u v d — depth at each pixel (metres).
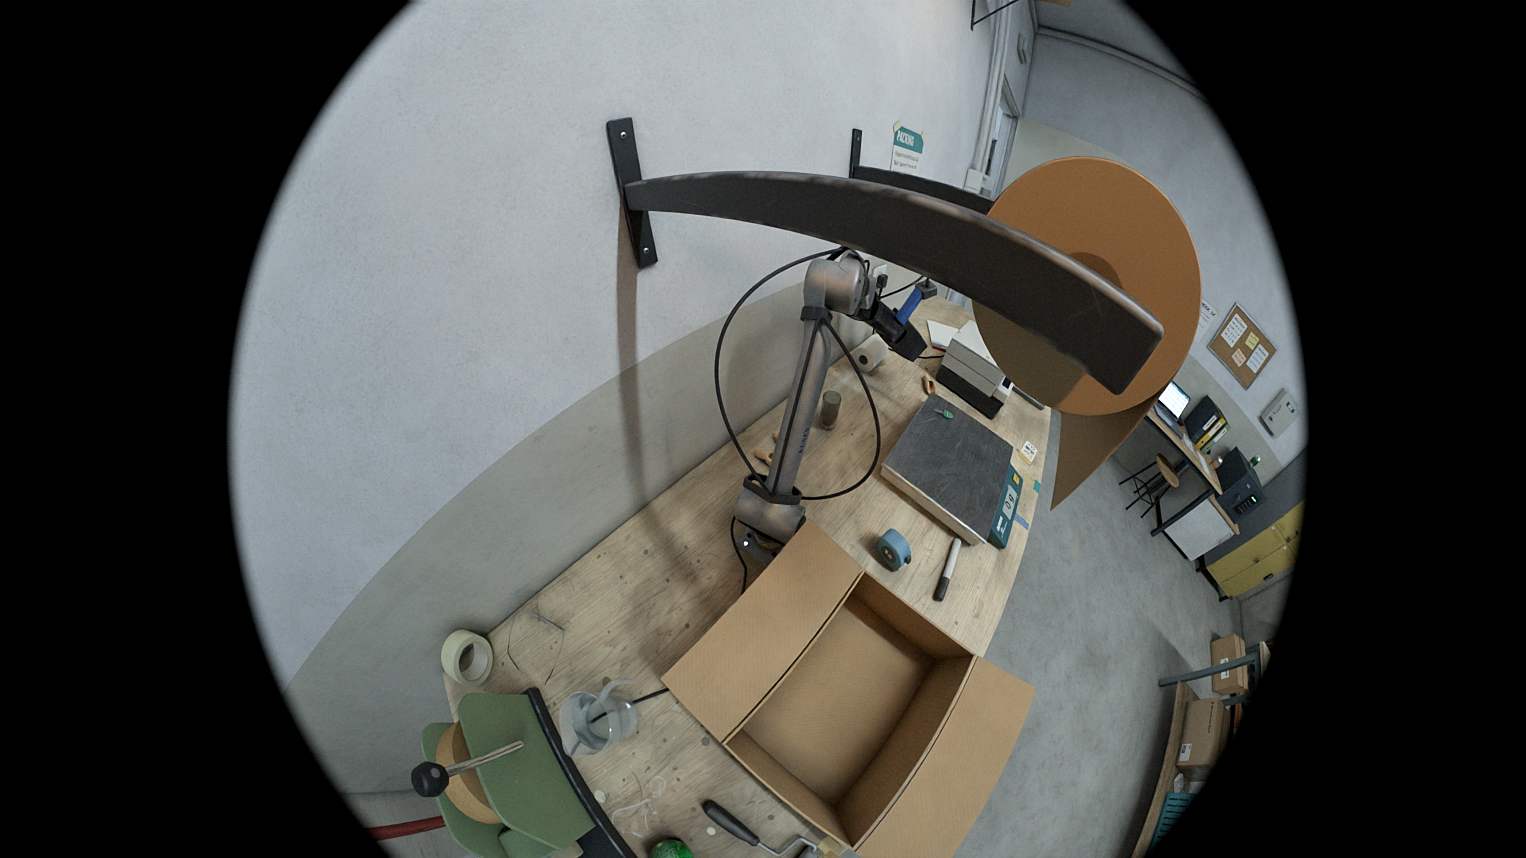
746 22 0.179
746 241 0.424
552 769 0.232
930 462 0.586
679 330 0.436
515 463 0.328
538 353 0.289
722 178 0.151
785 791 0.225
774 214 0.142
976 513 0.504
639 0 0.106
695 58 0.190
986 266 0.082
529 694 0.316
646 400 0.462
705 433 0.626
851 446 0.684
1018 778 0.577
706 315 0.458
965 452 0.599
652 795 0.264
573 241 0.251
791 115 0.318
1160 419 0.931
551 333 0.290
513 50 0.079
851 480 0.627
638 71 0.169
